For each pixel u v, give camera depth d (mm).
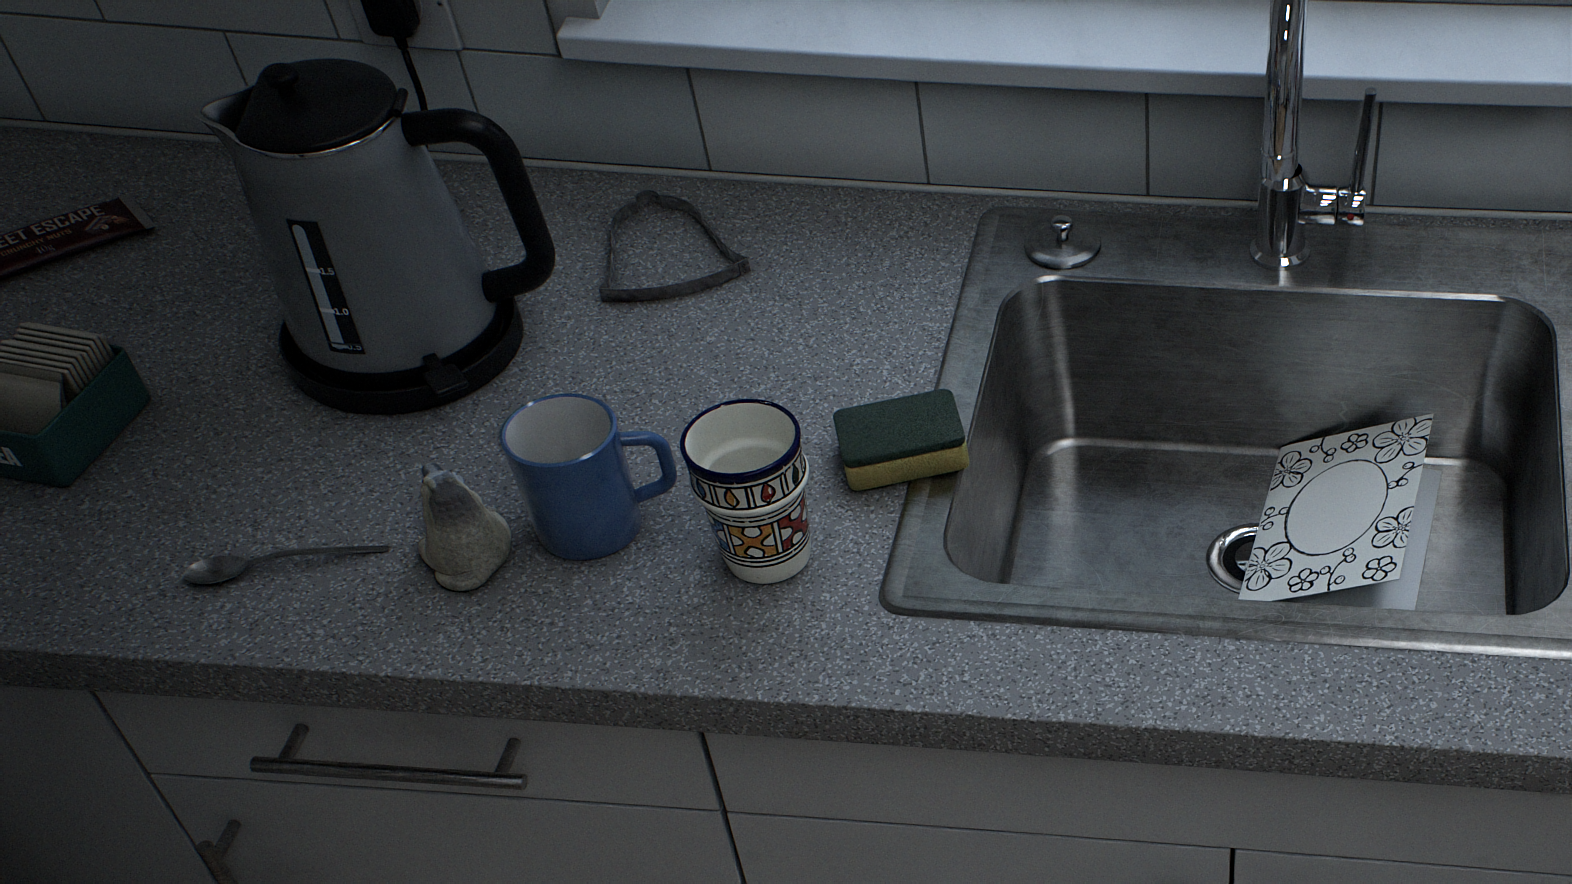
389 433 1510
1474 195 1674
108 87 1757
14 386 1463
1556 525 1446
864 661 1341
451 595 1391
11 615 1383
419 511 1450
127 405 1512
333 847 1579
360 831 1558
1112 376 1700
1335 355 1659
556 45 1669
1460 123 1624
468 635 1364
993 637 1354
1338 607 1365
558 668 1341
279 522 1444
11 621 1379
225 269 1652
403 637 1363
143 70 1739
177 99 1757
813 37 1629
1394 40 1611
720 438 1366
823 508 1447
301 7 1671
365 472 1480
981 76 1611
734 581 1396
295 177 1399
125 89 1756
